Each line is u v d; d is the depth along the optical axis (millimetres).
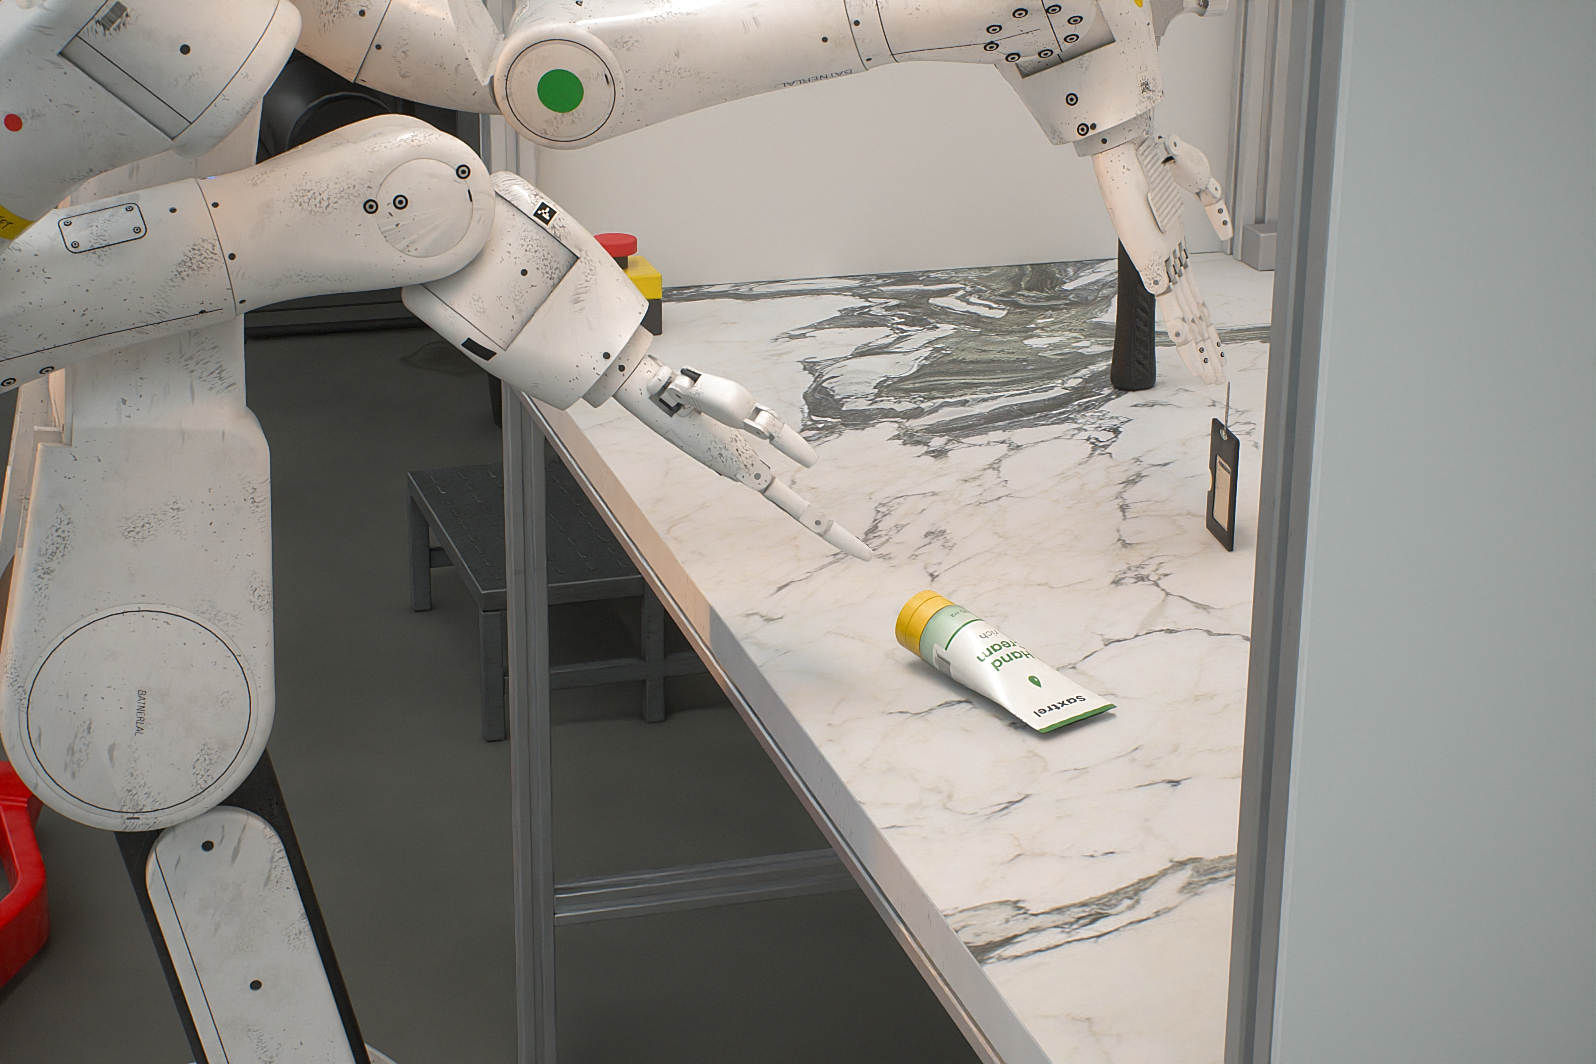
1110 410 2286
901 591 1899
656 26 1846
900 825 1561
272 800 1765
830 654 1793
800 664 1777
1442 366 1010
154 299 1557
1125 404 2301
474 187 1589
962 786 1609
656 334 2480
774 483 1664
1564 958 1109
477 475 3993
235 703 1691
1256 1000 1113
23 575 1634
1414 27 966
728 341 2466
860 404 2295
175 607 1662
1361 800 1059
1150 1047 1338
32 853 3129
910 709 1712
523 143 2511
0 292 1522
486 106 1884
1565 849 1092
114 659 1662
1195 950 1429
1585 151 999
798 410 2279
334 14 1843
